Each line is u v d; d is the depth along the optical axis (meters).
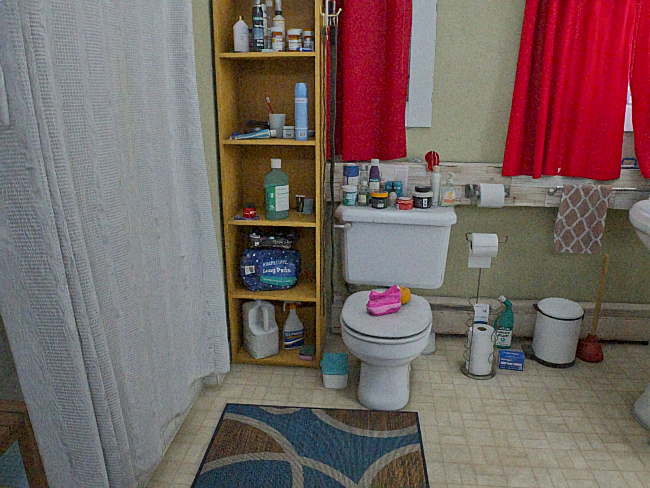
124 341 1.435
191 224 1.928
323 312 2.264
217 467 1.720
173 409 1.825
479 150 2.401
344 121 2.305
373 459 1.760
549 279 2.547
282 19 2.013
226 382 2.245
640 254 2.458
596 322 2.377
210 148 2.042
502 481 1.664
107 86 1.298
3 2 0.864
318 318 2.275
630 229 2.428
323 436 1.880
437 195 2.246
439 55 2.296
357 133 2.319
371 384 2.049
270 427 1.930
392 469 1.712
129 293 1.427
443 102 2.355
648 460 1.736
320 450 1.806
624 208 2.306
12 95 0.905
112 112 1.328
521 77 2.188
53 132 1.035
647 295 2.515
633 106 2.164
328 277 2.675
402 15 2.175
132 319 1.446
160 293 1.695
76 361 1.044
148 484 1.652
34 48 0.978
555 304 2.323
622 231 2.436
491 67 2.286
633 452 1.779
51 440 1.103
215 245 1.970
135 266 1.471
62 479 1.129
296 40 1.975
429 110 2.354
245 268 2.250
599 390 2.162
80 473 1.114
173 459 1.770
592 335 2.400
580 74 2.159
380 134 2.364
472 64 2.292
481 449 1.818
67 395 1.062
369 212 2.179
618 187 2.212
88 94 1.237
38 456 1.304
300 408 2.046
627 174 2.260
